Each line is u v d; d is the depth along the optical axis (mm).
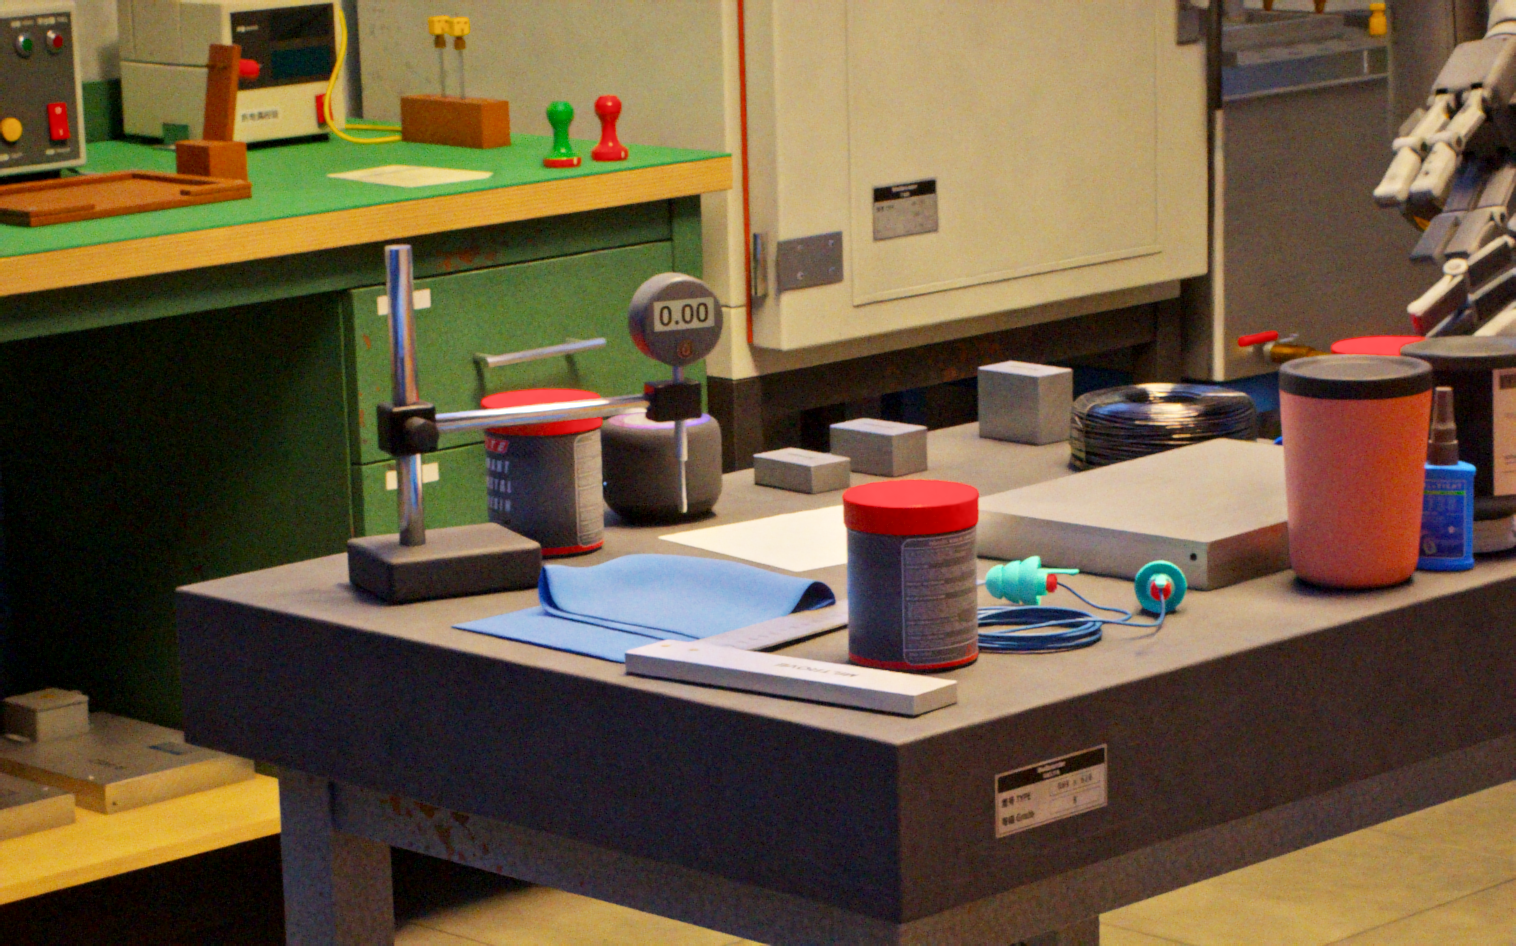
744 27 4954
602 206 4797
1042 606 2583
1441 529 2694
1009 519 2756
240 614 2709
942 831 2363
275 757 2713
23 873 4526
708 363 5075
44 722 4921
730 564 2661
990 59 5169
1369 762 2618
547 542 2802
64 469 5041
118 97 5205
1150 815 2483
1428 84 3511
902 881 2347
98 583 5038
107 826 4696
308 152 5032
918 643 2469
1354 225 5765
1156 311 5552
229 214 4513
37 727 4918
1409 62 3510
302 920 2795
